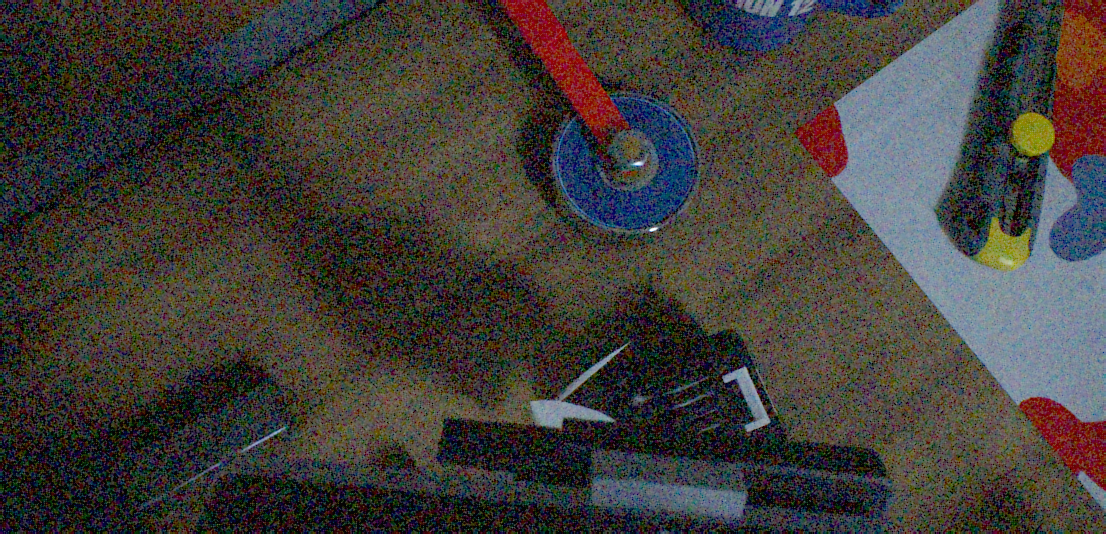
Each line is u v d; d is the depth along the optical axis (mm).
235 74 452
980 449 425
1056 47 467
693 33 477
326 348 425
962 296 444
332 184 447
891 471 421
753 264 445
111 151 441
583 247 443
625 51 473
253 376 420
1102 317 444
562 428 128
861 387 431
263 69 464
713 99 467
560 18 476
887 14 445
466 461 127
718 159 459
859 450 131
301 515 113
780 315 438
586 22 476
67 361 419
